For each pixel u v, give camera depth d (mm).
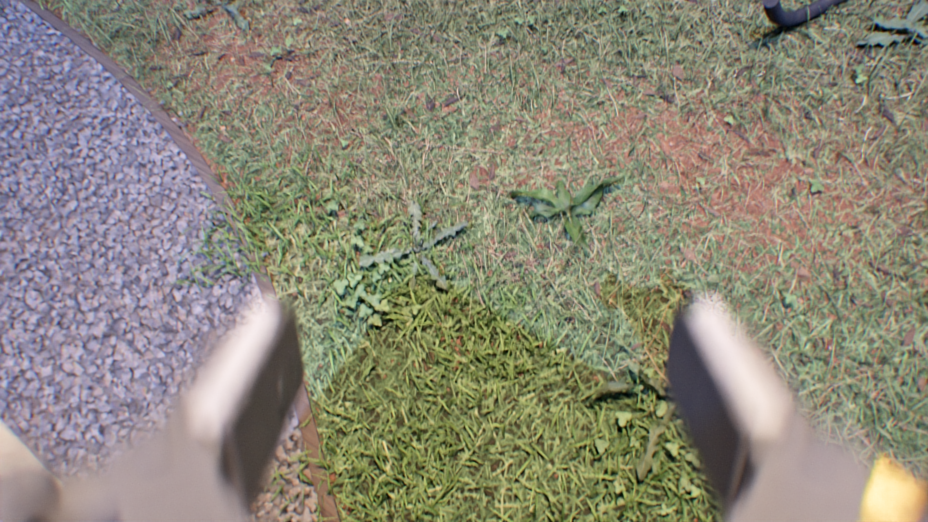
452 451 945
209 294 1129
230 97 1306
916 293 986
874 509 84
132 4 1461
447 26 1352
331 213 1174
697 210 1095
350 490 952
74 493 89
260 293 1109
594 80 1245
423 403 997
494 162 1185
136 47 1420
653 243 1076
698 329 117
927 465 882
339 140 1247
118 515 86
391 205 1167
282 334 123
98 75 1403
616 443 934
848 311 987
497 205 1143
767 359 115
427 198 1163
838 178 1093
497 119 1224
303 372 137
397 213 1144
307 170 1223
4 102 1398
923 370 932
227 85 1344
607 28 1301
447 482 931
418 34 1347
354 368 1035
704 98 1191
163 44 1416
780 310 1003
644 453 902
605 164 1156
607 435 943
